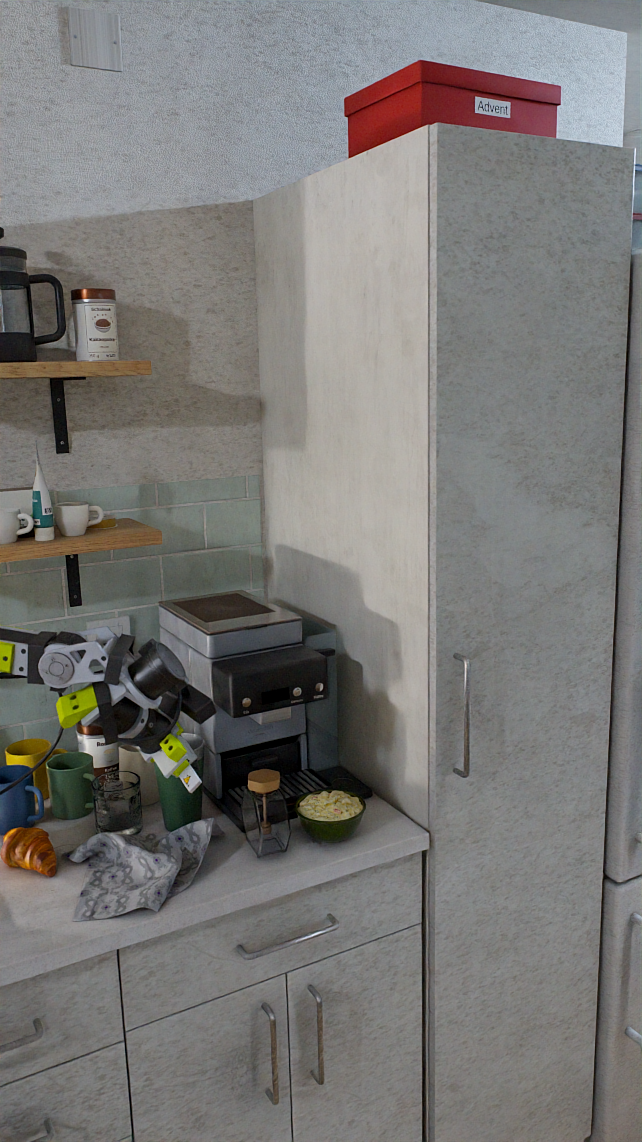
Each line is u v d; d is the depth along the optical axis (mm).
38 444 1701
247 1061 1440
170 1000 1352
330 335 1617
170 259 1760
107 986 1297
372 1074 1575
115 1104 1337
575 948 1747
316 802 1504
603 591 1613
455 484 1414
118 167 1683
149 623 1866
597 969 1790
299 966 1457
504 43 2037
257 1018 1435
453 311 1356
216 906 1338
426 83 1402
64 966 1238
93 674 1150
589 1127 1867
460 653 1479
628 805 1702
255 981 1421
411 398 1422
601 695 1658
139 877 1390
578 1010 1784
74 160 1645
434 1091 1631
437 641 1452
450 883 1558
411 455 1442
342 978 1505
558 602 1565
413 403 1419
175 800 1515
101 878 1397
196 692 1250
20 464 1692
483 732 1534
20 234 1623
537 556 1523
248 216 1820
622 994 1794
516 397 1442
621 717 1670
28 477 1703
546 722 1602
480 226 1353
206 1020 1389
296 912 1436
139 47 1664
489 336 1396
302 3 1797
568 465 1521
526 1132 1773
